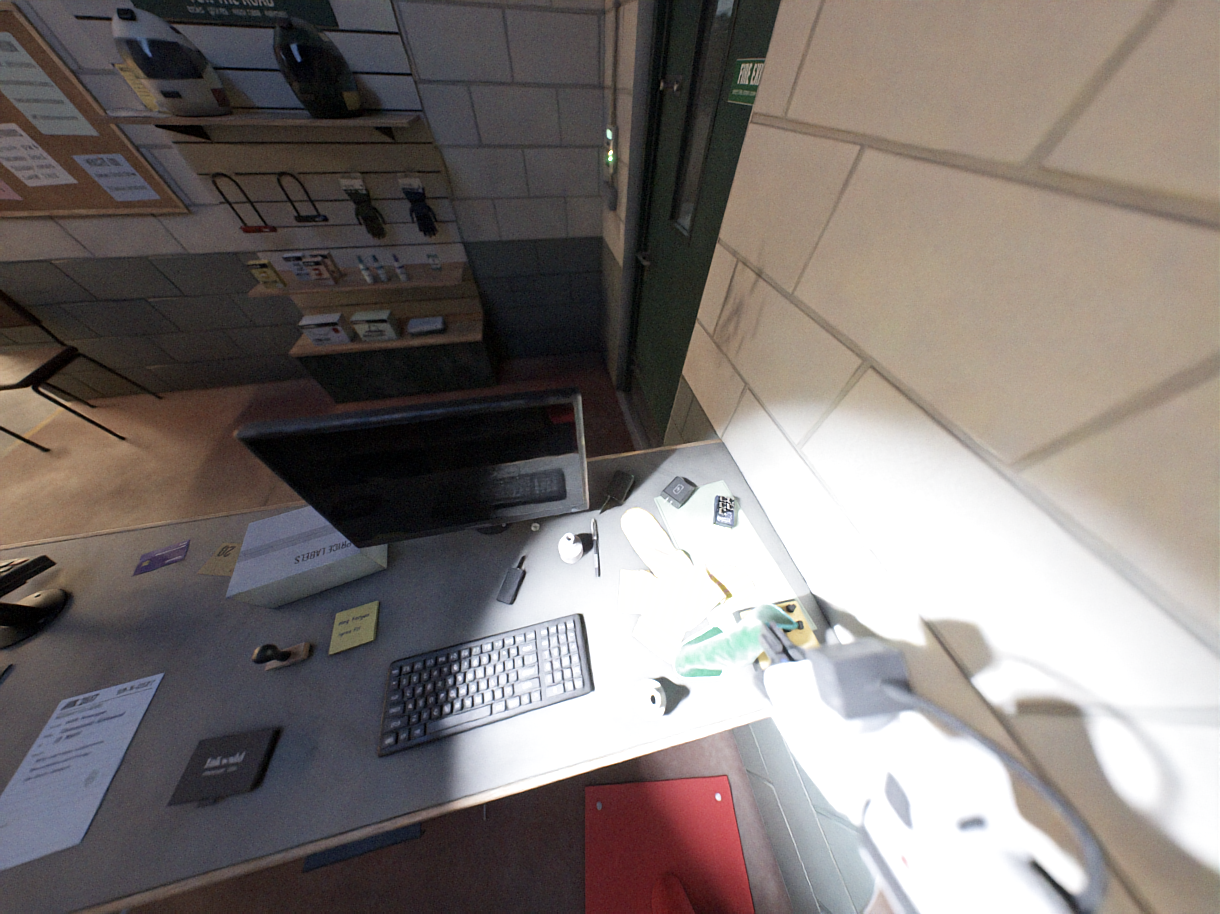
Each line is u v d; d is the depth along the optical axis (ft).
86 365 6.948
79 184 4.940
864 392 1.646
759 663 1.842
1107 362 0.921
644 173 4.682
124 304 6.251
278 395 7.761
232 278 6.282
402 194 5.780
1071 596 1.052
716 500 2.591
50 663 1.860
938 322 1.299
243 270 6.220
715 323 2.969
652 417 6.539
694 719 1.768
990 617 1.271
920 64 1.234
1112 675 0.993
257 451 1.371
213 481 6.150
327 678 1.846
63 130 4.528
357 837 1.472
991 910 0.561
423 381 7.617
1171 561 0.866
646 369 6.477
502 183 5.995
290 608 2.076
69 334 6.450
